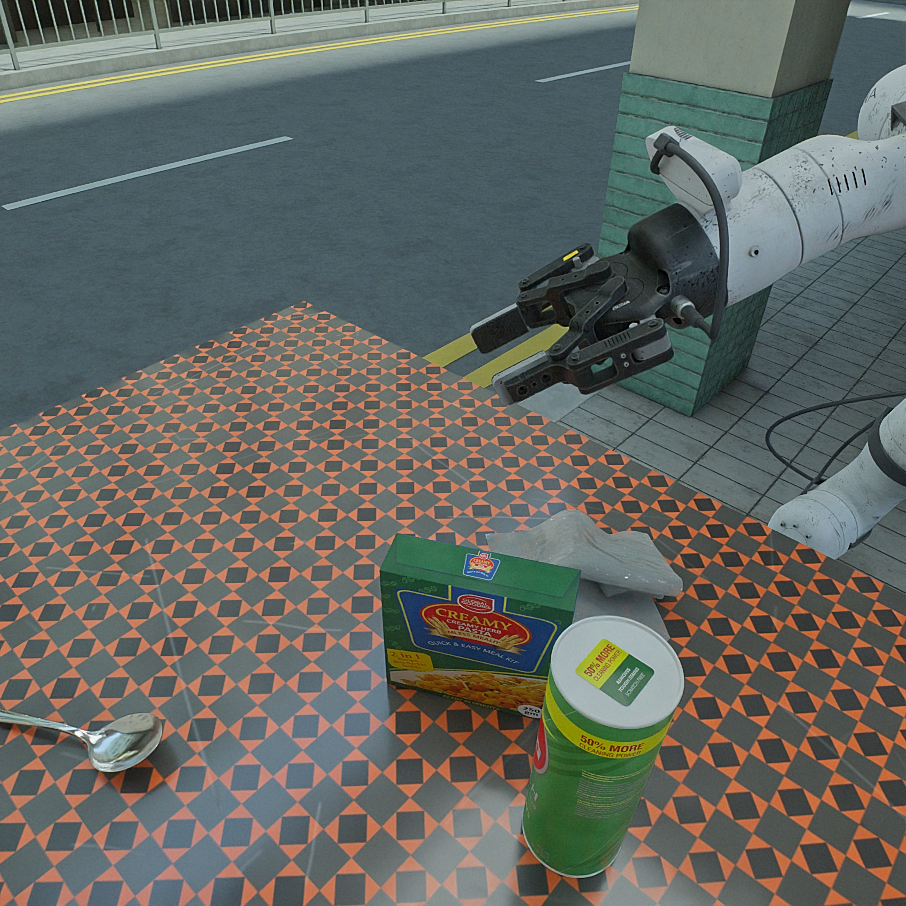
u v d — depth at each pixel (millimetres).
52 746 501
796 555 665
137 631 584
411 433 806
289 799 477
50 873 433
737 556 663
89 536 669
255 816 467
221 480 737
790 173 417
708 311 443
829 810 474
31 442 782
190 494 719
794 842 457
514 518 699
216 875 437
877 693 547
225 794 478
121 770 471
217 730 516
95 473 742
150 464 755
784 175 418
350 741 511
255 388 874
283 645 576
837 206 414
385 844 455
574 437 806
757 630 595
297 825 463
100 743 502
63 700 531
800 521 886
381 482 739
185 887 430
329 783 486
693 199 418
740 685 553
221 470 749
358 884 435
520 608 456
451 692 534
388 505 711
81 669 553
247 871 439
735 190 385
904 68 432
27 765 489
